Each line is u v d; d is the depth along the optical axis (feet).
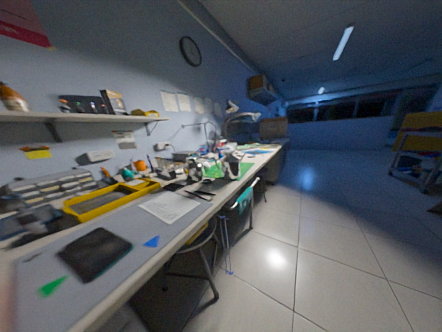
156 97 3.494
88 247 0.979
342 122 11.852
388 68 11.576
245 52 7.411
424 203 4.186
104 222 1.295
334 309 1.986
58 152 2.201
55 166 2.192
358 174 6.770
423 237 3.032
